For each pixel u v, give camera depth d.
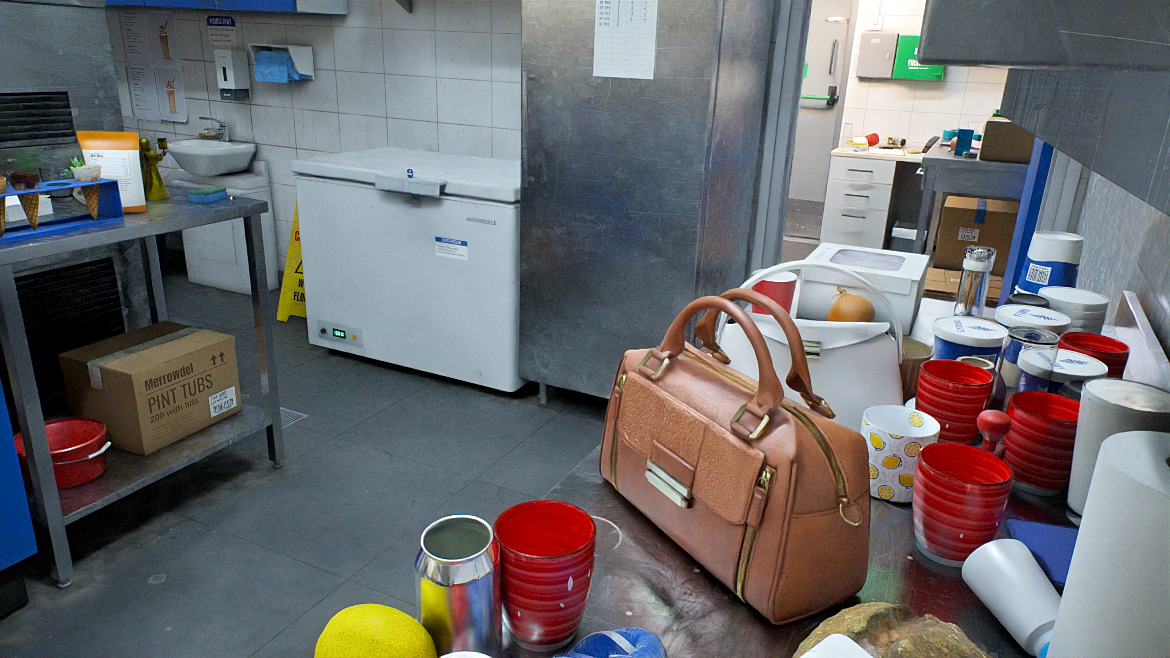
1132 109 0.337
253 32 4.156
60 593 2.092
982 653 0.596
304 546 2.305
